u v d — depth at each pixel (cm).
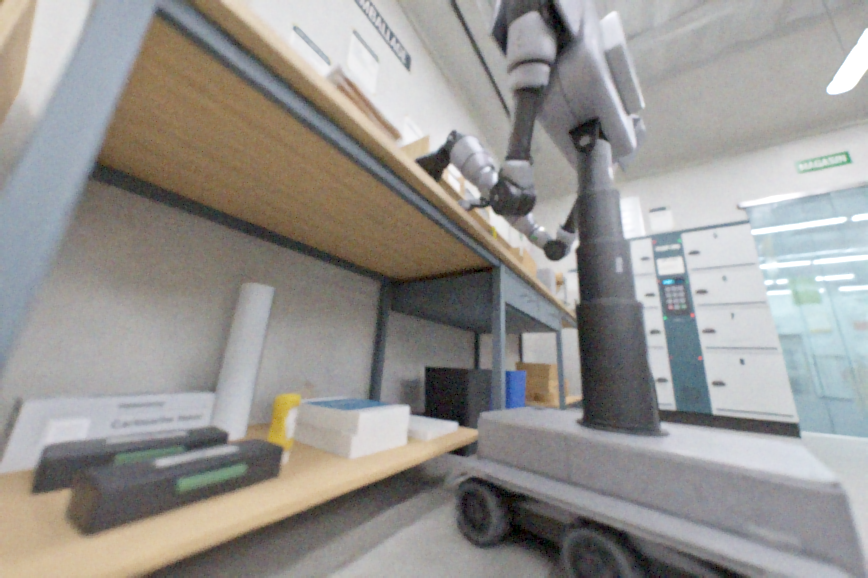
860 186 275.3
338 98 55.9
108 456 53.4
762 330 259.1
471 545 71.3
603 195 88.8
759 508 47.3
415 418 117.0
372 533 74.0
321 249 130.2
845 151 288.3
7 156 68.8
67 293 74.0
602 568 53.7
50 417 59.8
